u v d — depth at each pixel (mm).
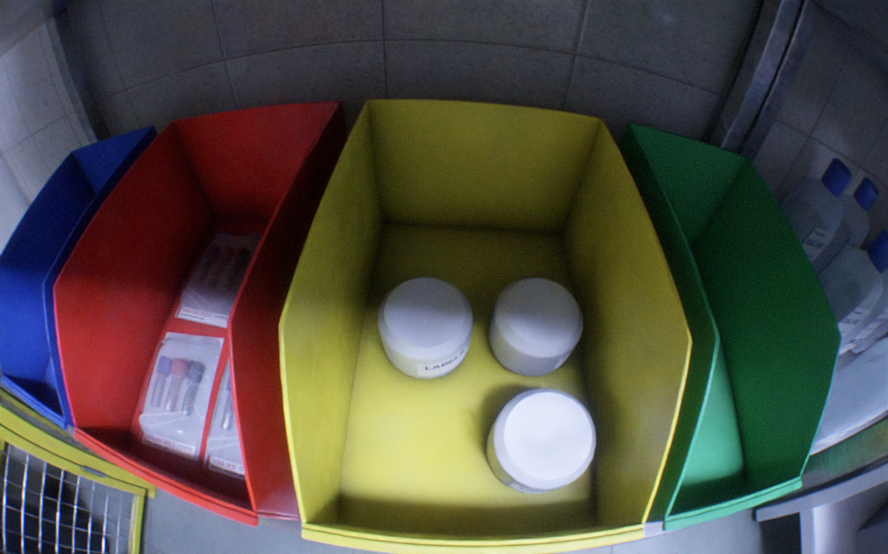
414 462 255
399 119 294
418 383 294
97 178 314
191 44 295
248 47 315
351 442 261
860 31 120
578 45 321
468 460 259
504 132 302
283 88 365
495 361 309
